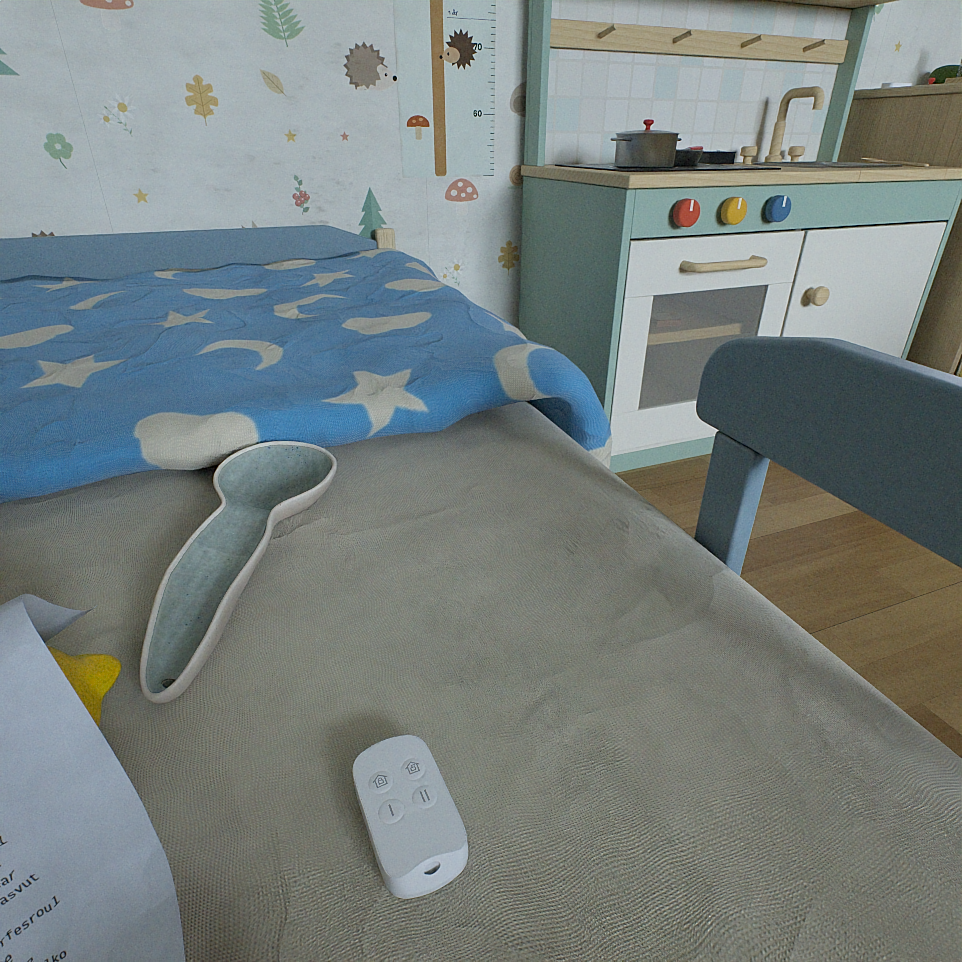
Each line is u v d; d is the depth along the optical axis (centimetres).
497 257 125.0
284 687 30.5
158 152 96.7
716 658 31.8
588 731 28.1
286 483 46.8
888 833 23.8
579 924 21.3
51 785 21.1
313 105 101.5
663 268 97.6
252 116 99.1
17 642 22.2
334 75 100.7
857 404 30.1
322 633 33.8
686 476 117.5
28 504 45.6
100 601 36.1
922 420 27.3
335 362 59.2
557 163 117.9
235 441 47.4
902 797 25.1
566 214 105.9
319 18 96.6
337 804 25.2
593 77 113.2
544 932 21.1
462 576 38.1
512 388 54.9
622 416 108.1
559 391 56.5
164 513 44.6
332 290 82.4
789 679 30.6
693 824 24.3
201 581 35.9
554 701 29.6
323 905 21.9
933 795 25.2
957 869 22.6
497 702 29.6
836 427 31.4
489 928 21.2
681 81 119.7
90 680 25.5
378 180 110.3
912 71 141.9
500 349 59.3
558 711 29.1
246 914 21.6
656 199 91.7
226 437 47.1
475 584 37.4
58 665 24.4
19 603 23.2
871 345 124.0
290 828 24.3
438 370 55.8
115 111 92.5
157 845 20.4
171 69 92.7
